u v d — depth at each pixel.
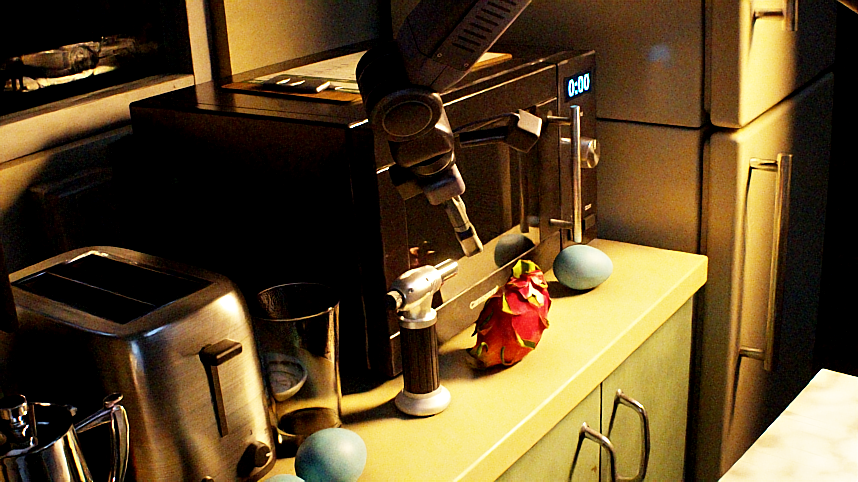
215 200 1.139
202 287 0.864
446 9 0.692
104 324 0.800
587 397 1.152
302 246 1.077
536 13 1.462
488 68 1.232
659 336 1.317
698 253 1.443
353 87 1.149
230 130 1.087
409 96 0.731
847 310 2.888
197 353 0.817
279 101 1.118
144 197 1.220
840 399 0.965
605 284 1.301
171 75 1.379
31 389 0.869
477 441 0.955
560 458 1.118
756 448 0.896
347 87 1.152
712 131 1.417
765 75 1.387
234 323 0.851
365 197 1.000
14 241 1.146
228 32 1.379
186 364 0.808
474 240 0.902
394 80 0.734
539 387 1.049
